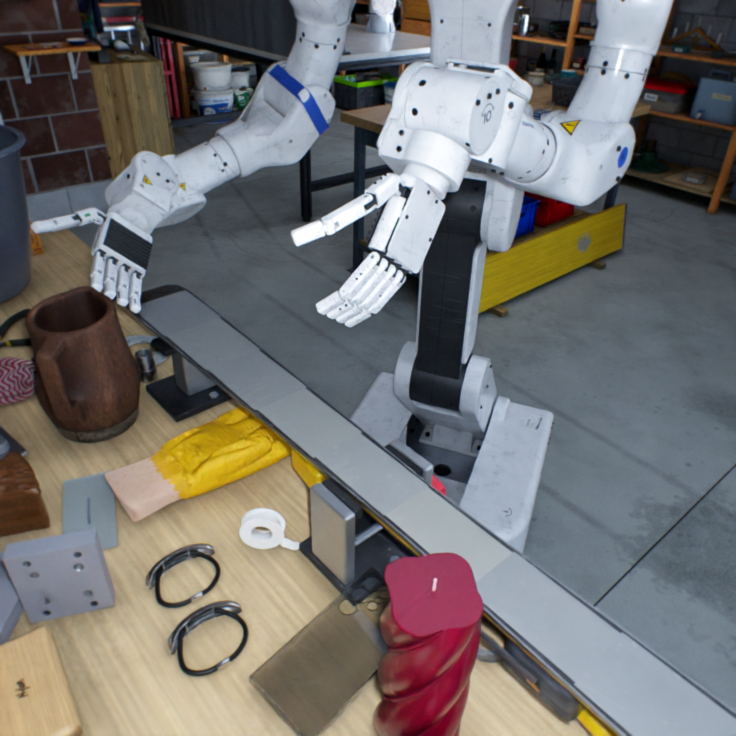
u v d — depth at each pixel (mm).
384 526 631
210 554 720
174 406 927
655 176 4445
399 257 661
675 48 4065
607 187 923
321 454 696
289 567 712
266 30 3483
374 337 2781
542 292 3182
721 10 4194
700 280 3347
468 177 1120
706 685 1511
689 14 4342
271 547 730
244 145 1135
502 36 976
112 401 844
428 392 1412
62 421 822
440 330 1328
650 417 2364
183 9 4070
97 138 3693
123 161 3941
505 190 1093
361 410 1735
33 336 791
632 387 2521
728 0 4145
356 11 6274
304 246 3571
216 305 2980
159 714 575
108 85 3697
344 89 6393
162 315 937
